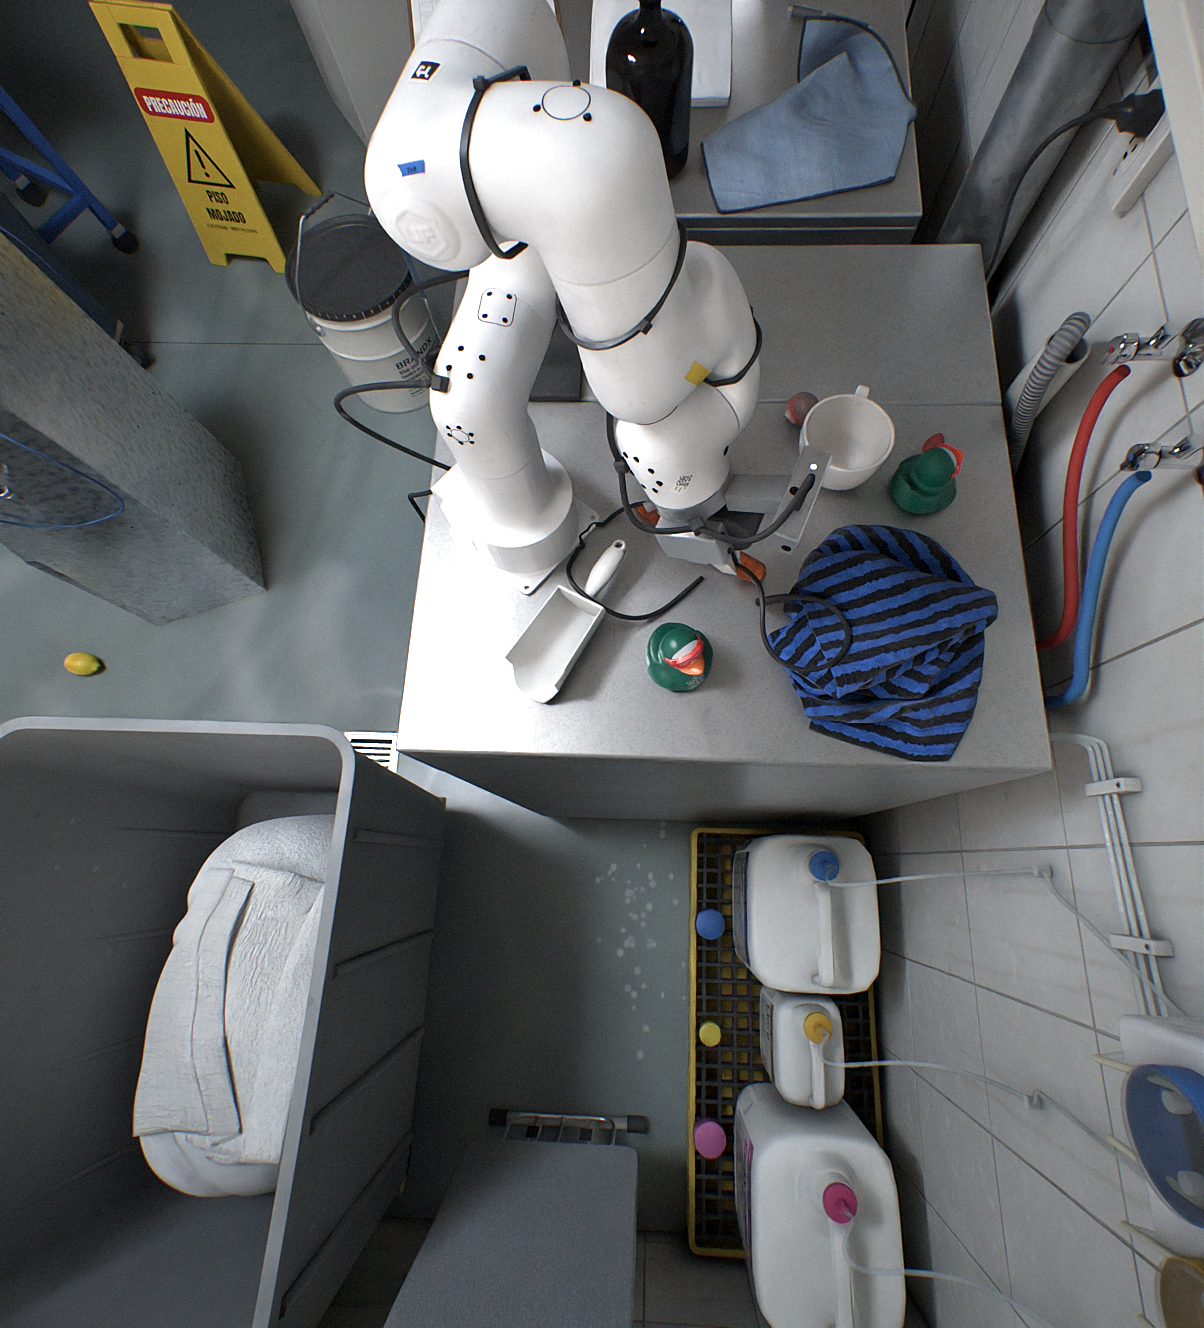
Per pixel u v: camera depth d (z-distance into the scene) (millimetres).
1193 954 650
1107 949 768
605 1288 993
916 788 905
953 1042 1147
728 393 538
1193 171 326
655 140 344
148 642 1936
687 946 1662
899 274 904
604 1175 1254
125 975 1312
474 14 369
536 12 387
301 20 2197
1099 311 810
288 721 1857
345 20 1999
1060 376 803
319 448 2099
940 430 836
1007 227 929
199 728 1051
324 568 1983
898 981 1404
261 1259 1207
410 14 1071
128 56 1852
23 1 2705
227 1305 1098
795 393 858
